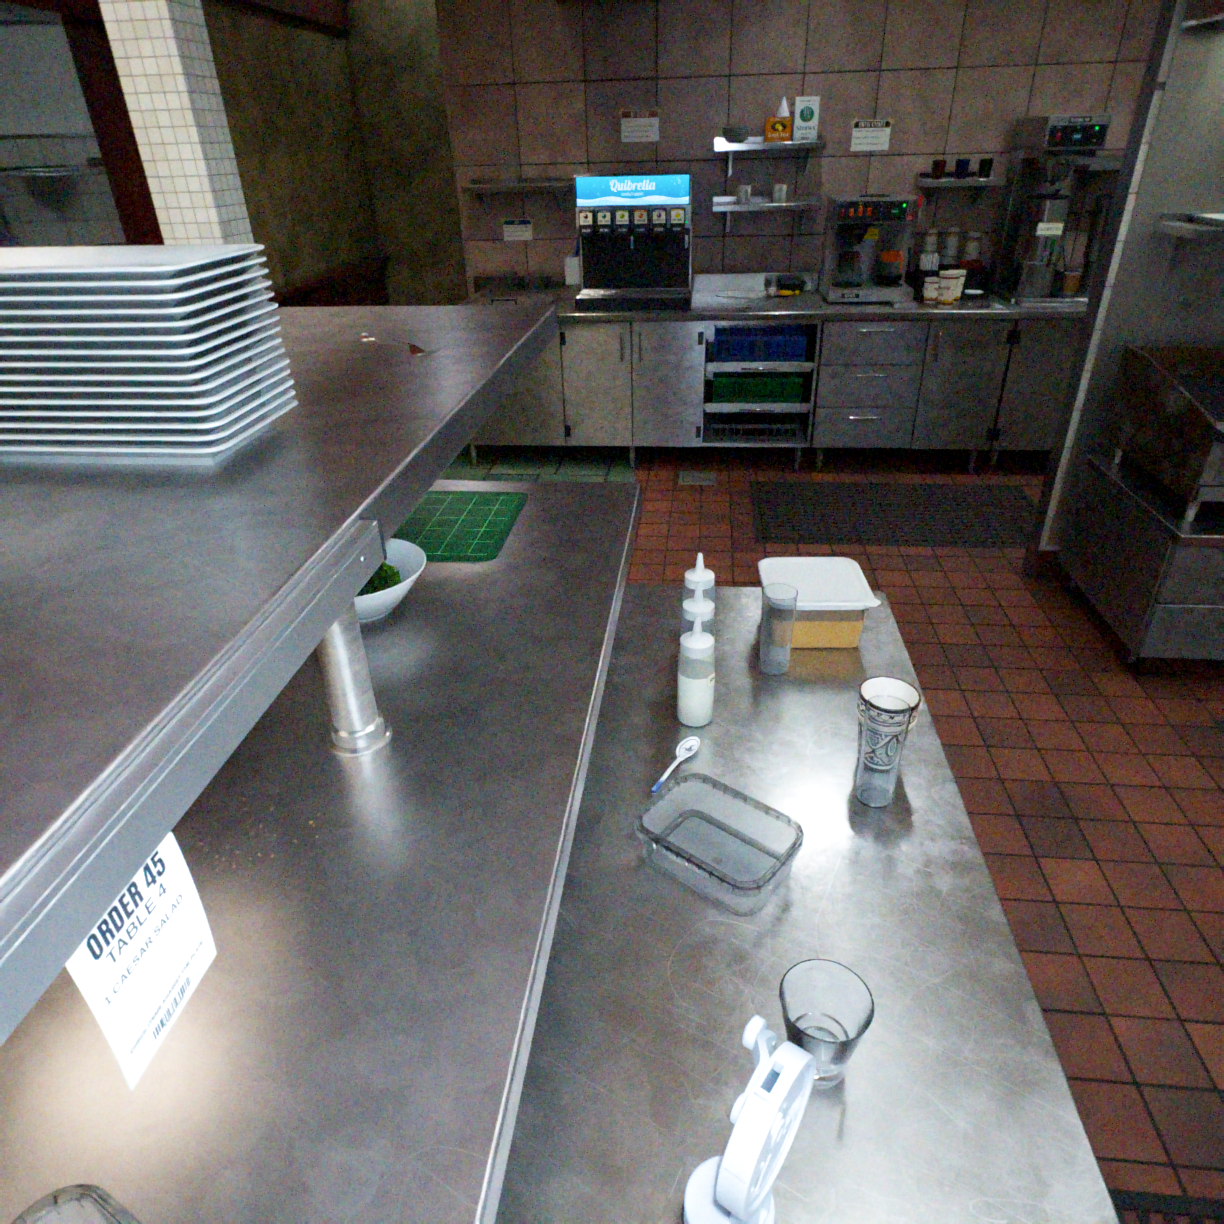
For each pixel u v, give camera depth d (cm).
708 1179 71.4
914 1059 83.6
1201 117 278.5
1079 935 204.0
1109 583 307.0
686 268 470.8
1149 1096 169.8
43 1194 53.9
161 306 68.6
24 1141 56.8
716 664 147.3
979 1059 83.4
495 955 68.9
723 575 376.7
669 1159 76.0
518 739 93.9
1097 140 406.3
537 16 453.1
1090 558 322.6
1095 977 193.8
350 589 61.3
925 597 354.2
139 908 40.2
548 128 479.2
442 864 77.8
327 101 481.3
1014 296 458.0
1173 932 204.1
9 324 69.0
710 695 129.7
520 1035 62.8
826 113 461.4
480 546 138.6
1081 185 465.8
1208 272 301.0
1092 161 458.4
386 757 91.7
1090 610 341.3
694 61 455.8
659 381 470.2
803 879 104.2
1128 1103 168.6
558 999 90.4
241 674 47.0
